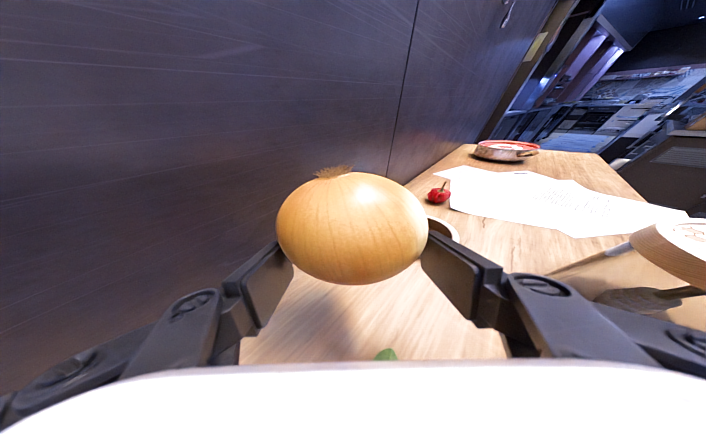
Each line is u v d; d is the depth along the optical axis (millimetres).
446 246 67
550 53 1973
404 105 228
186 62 75
